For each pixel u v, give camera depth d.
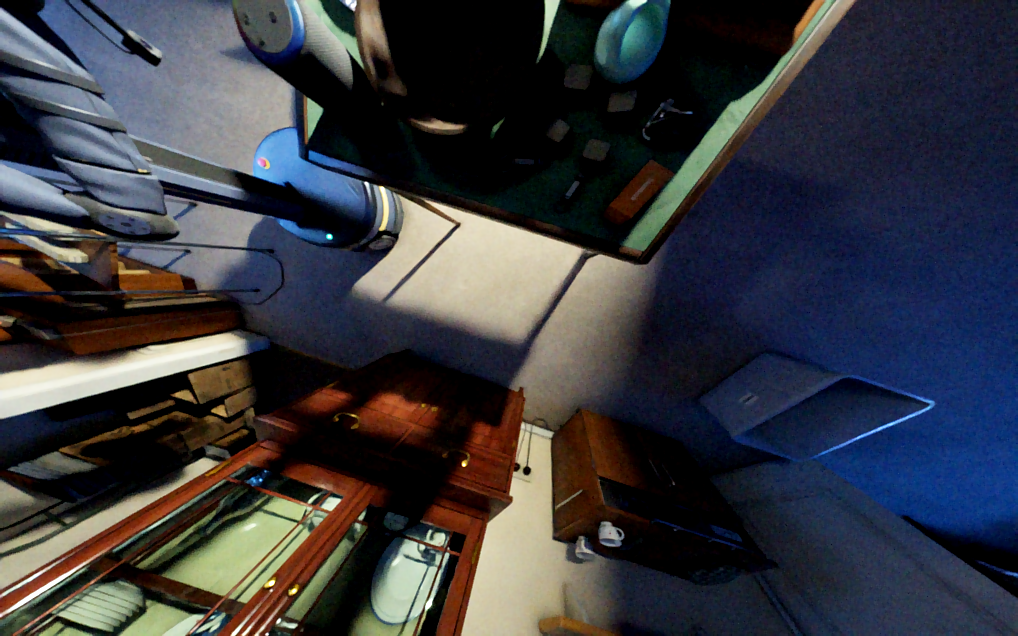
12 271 0.940
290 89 0.886
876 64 0.645
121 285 1.180
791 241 0.869
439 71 0.313
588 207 0.372
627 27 0.236
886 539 0.945
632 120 0.314
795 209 0.823
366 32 0.270
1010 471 1.188
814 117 0.711
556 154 0.345
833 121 0.709
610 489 0.863
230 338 1.465
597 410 1.432
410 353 1.447
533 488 1.137
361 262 1.195
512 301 1.167
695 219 0.883
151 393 1.411
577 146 0.337
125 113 1.023
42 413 1.288
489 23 0.279
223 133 0.999
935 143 0.698
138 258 1.422
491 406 1.121
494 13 0.271
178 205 1.202
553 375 1.354
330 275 1.263
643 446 1.173
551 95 0.315
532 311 1.176
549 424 1.560
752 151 0.769
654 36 0.251
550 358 1.299
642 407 1.364
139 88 0.966
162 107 0.988
